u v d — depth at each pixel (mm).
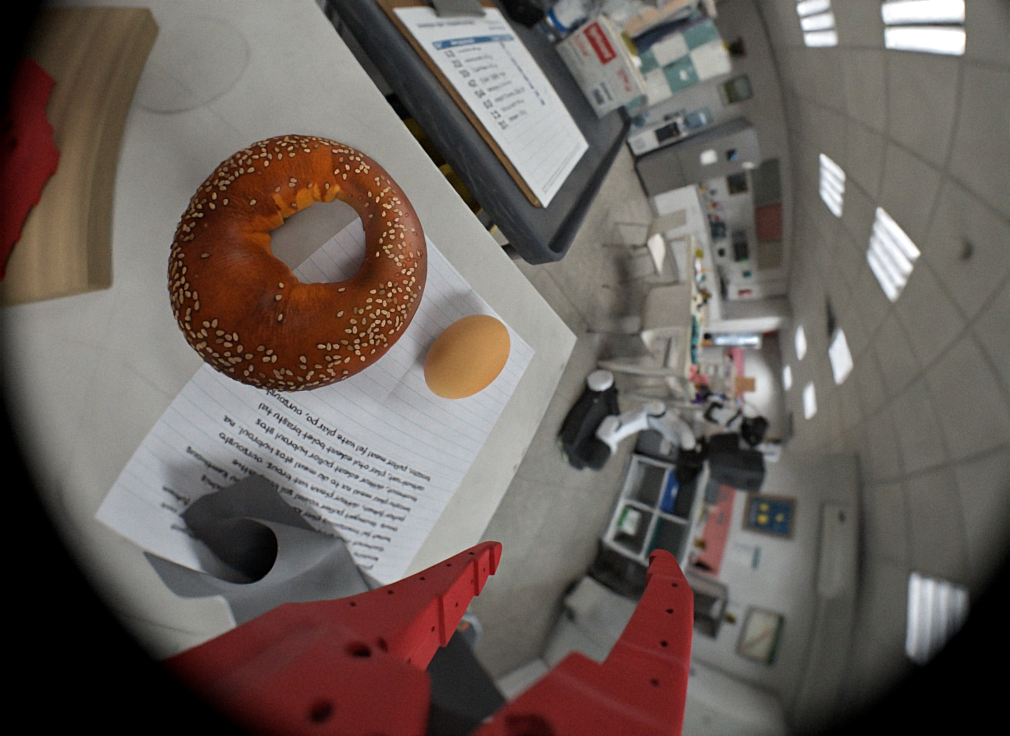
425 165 146
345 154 89
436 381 104
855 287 1327
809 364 2520
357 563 58
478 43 241
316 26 86
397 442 102
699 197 3287
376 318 85
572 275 1751
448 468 118
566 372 1537
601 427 1359
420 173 143
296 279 74
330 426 80
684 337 1532
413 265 106
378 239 99
